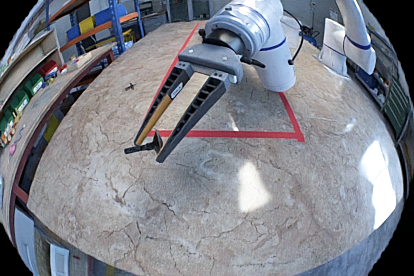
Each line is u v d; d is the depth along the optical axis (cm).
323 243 16.7
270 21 20.5
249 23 18.5
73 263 47.1
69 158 32.2
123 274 63.0
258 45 20.8
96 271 60.3
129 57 72.2
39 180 27.5
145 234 21.7
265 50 27.5
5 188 15.2
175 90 21.7
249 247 19.5
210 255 19.3
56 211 22.6
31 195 23.9
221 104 39.8
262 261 17.6
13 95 43.8
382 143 26.4
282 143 31.1
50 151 34.4
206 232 21.8
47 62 75.5
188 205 24.8
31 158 126.4
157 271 17.6
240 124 35.1
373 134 29.5
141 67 59.8
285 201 23.5
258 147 31.0
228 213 23.5
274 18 21.2
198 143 32.6
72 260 48.4
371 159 24.3
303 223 20.3
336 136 30.9
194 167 29.2
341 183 23.1
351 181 22.6
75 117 43.3
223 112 37.9
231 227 22.0
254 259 18.1
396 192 12.9
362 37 23.0
